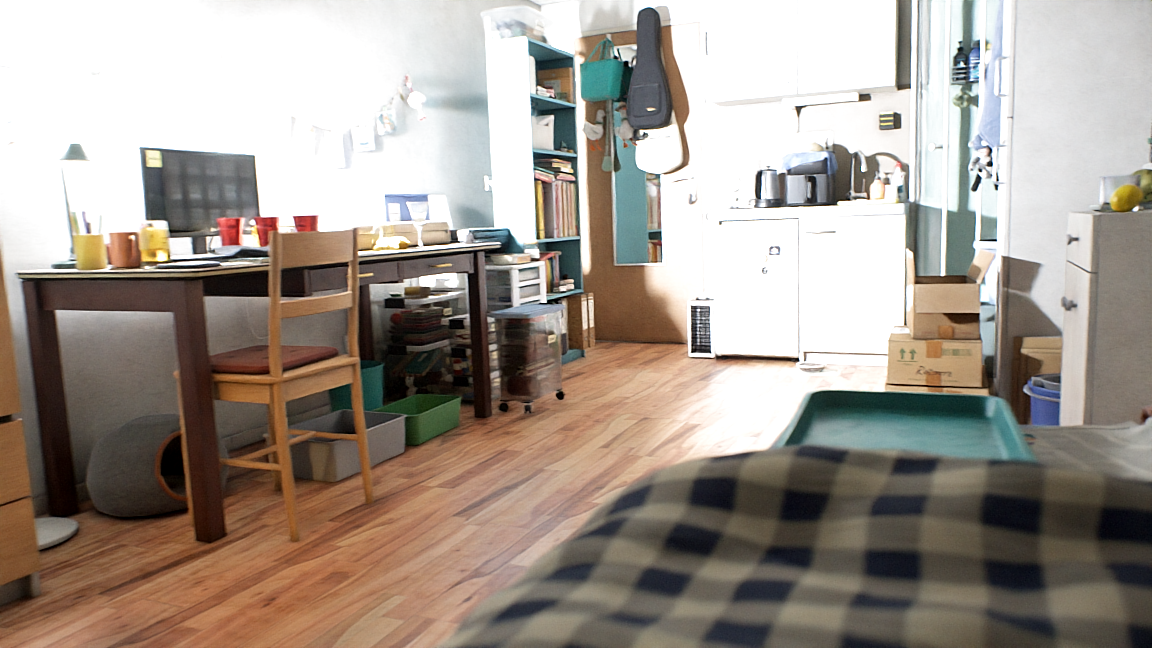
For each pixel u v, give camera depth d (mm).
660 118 5062
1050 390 2595
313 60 3620
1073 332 2267
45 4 2560
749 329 4676
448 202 4596
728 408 3629
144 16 2870
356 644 1707
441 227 3588
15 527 1928
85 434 2707
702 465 650
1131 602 439
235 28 3229
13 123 2480
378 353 4067
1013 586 477
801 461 617
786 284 4560
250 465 2304
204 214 2900
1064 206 2889
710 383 4171
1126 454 1135
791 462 618
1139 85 2757
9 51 2467
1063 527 517
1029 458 1021
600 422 3466
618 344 5538
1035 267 2949
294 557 2169
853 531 547
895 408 1405
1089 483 533
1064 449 1180
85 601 1954
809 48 4630
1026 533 515
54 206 2599
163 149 2747
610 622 451
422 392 3959
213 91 3140
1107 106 2800
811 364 4428
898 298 4337
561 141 4836
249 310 3322
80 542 2330
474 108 4820
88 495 2705
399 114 4180
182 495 2583
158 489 2484
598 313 5668
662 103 5055
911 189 4416
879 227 4328
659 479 650
